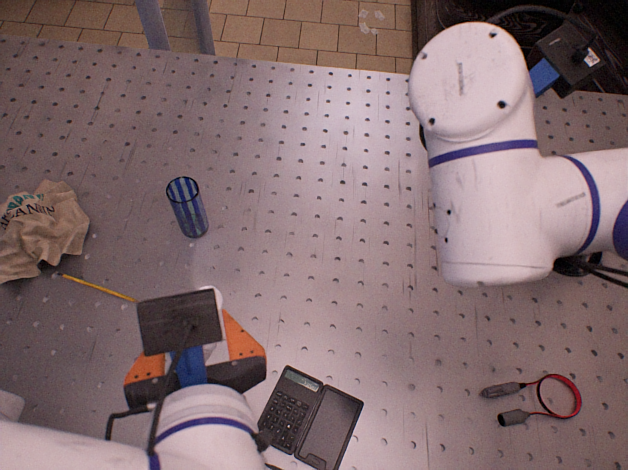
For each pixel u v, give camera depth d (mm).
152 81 1201
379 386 866
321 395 846
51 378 847
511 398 867
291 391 847
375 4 2685
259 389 854
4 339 876
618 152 446
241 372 468
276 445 804
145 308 394
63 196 990
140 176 1062
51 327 890
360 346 900
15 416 606
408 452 816
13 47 1234
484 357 901
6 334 880
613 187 418
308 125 1156
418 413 847
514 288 973
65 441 286
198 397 391
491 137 406
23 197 929
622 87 1557
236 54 2441
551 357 907
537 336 926
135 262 967
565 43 525
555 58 523
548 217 411
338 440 814
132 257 966
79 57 1229
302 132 1144
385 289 958
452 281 444
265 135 1134
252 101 1184
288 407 834
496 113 393
